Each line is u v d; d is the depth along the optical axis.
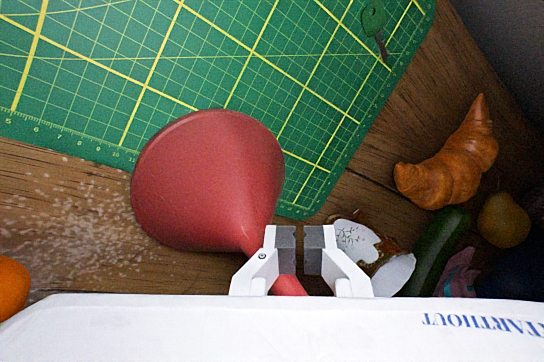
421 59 0.287
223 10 0.189
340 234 0.311
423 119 0.326
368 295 0.119
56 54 0.163
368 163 0.317
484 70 0.338
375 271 0.271
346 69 0.250
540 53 0.316
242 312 0.106
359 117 0.279
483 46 0.346
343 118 0.271
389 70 0.271
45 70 0.164
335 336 0.098
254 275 0.130
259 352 0.096
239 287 0.124
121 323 0.105
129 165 0.204
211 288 0.293
